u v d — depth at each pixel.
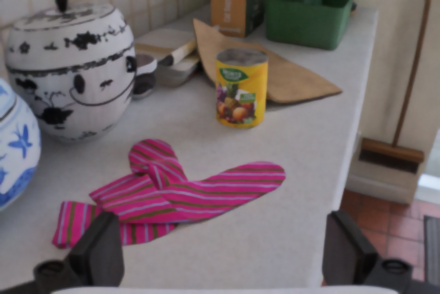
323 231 0.374
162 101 0.625
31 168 0.375
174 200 0.404
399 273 0.102
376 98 1.526
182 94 0.648
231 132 0.540
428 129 1.484
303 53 0.837
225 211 0.397
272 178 0.446
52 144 0.514
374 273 0.102
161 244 0.361
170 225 0.380
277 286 0.318
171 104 0.616
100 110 0.475
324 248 0.150
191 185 0.424
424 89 1.407
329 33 0.829
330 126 0.555
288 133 0.537
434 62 1.332
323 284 1.345
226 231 0.376
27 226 0.376
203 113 0.589
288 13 0.844
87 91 0.445
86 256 0.114
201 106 0.609
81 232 0.358
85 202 0.412
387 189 1.711
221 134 0.535
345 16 0.875
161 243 0.362
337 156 0.488
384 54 1.414
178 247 0.358
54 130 0.478
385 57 1.418
